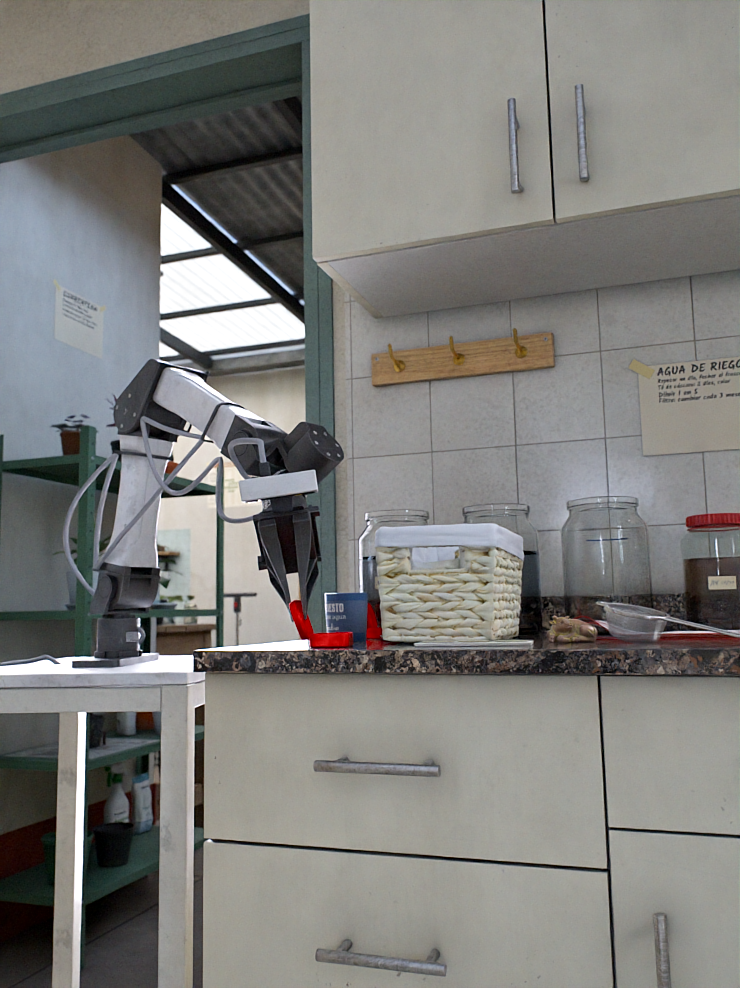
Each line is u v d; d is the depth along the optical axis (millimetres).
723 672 826
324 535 1616
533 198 1255
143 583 1332
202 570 5894
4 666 1317
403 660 930
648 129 1212
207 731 1024
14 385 2735
